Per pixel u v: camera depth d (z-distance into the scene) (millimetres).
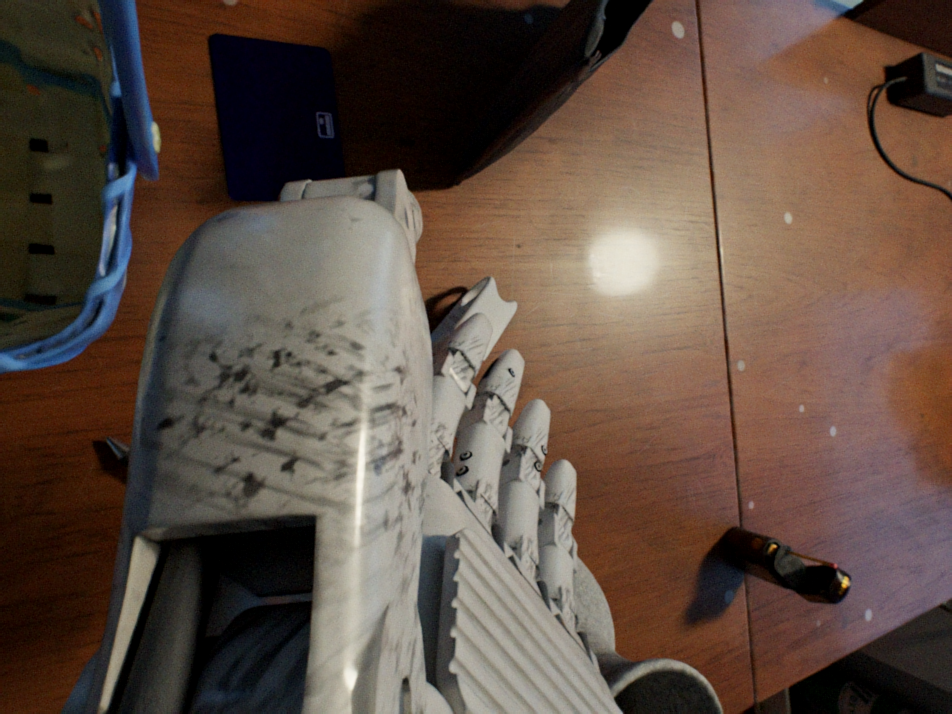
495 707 55
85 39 197
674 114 406
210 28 266
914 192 555
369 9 303
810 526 454
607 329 367
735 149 435
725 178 428
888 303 523
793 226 463
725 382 416
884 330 518
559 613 113
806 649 444
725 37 436
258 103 273
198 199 260
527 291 340
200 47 264
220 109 265
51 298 233
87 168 236
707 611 396
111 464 240
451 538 71
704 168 417
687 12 418
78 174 235
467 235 324
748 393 427
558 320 350
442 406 123
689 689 198
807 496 454
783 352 449
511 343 333
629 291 378
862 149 516
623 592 363
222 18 269
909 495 523
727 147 430
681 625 384
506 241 335
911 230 549
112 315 161
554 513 154
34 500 227
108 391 240
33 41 200
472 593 65
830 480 469
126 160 153
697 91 418
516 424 173
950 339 573
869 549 490
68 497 232
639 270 383
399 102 309
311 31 288
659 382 386
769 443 435
